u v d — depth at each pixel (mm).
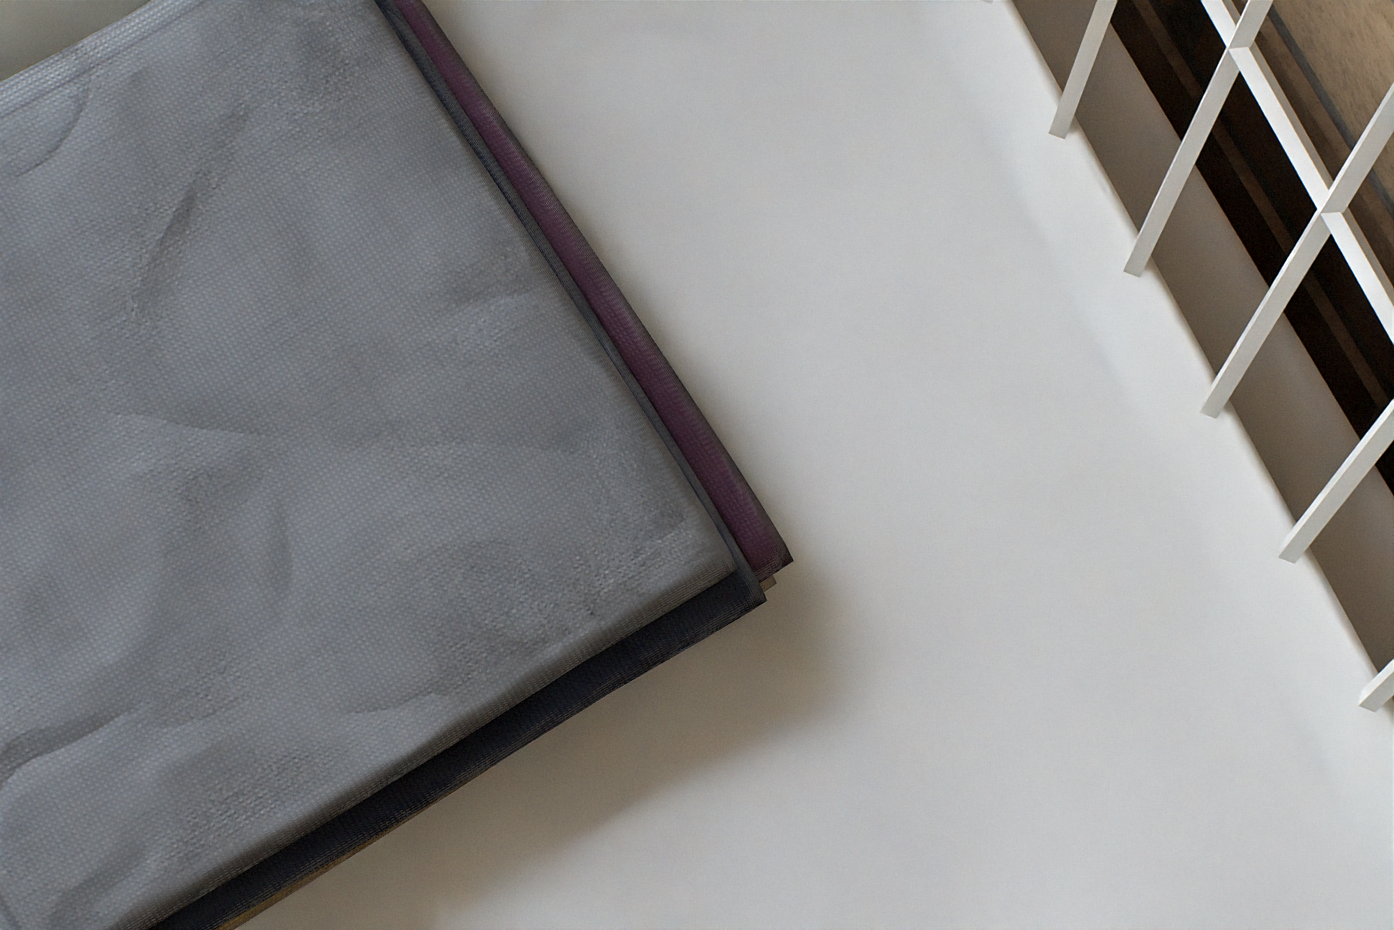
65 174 760
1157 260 784
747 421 769
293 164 759
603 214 783
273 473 741
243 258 754
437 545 735
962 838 743
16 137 762
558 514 735
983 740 749
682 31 795
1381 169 813
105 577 735
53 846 718
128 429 744
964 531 762
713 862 741
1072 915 738
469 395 742
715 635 755
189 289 753
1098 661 754
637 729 750
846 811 744
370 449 741
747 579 739
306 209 756
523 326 746
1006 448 767
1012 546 761
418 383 744
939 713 750
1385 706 724
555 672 728
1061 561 760
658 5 797
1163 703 751
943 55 793
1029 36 767
